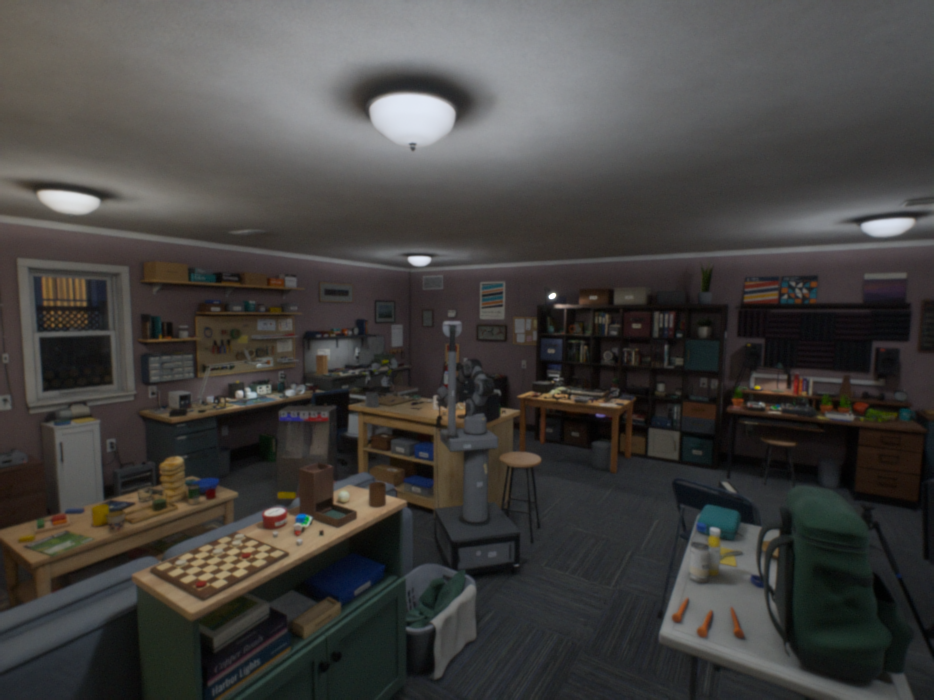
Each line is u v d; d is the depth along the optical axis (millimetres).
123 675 1476
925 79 1441
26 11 1145
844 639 1248
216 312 4919
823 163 2245
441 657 2218
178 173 2491
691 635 1438
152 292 4577
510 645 2436
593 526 3806
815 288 4943
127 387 4424
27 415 3839
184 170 2436
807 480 4903
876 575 1389
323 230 4208
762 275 5210
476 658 2343
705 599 1618
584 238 4543
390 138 1631
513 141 1988
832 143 1983
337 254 5966
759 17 1147
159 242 4606
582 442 6018
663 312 5408
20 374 3790
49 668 1321
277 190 2826
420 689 2148
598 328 5861
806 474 5088
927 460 4264
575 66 1381
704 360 5199
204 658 1393
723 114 1704
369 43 1271
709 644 1398
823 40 1241
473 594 2460
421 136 1594
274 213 3492
